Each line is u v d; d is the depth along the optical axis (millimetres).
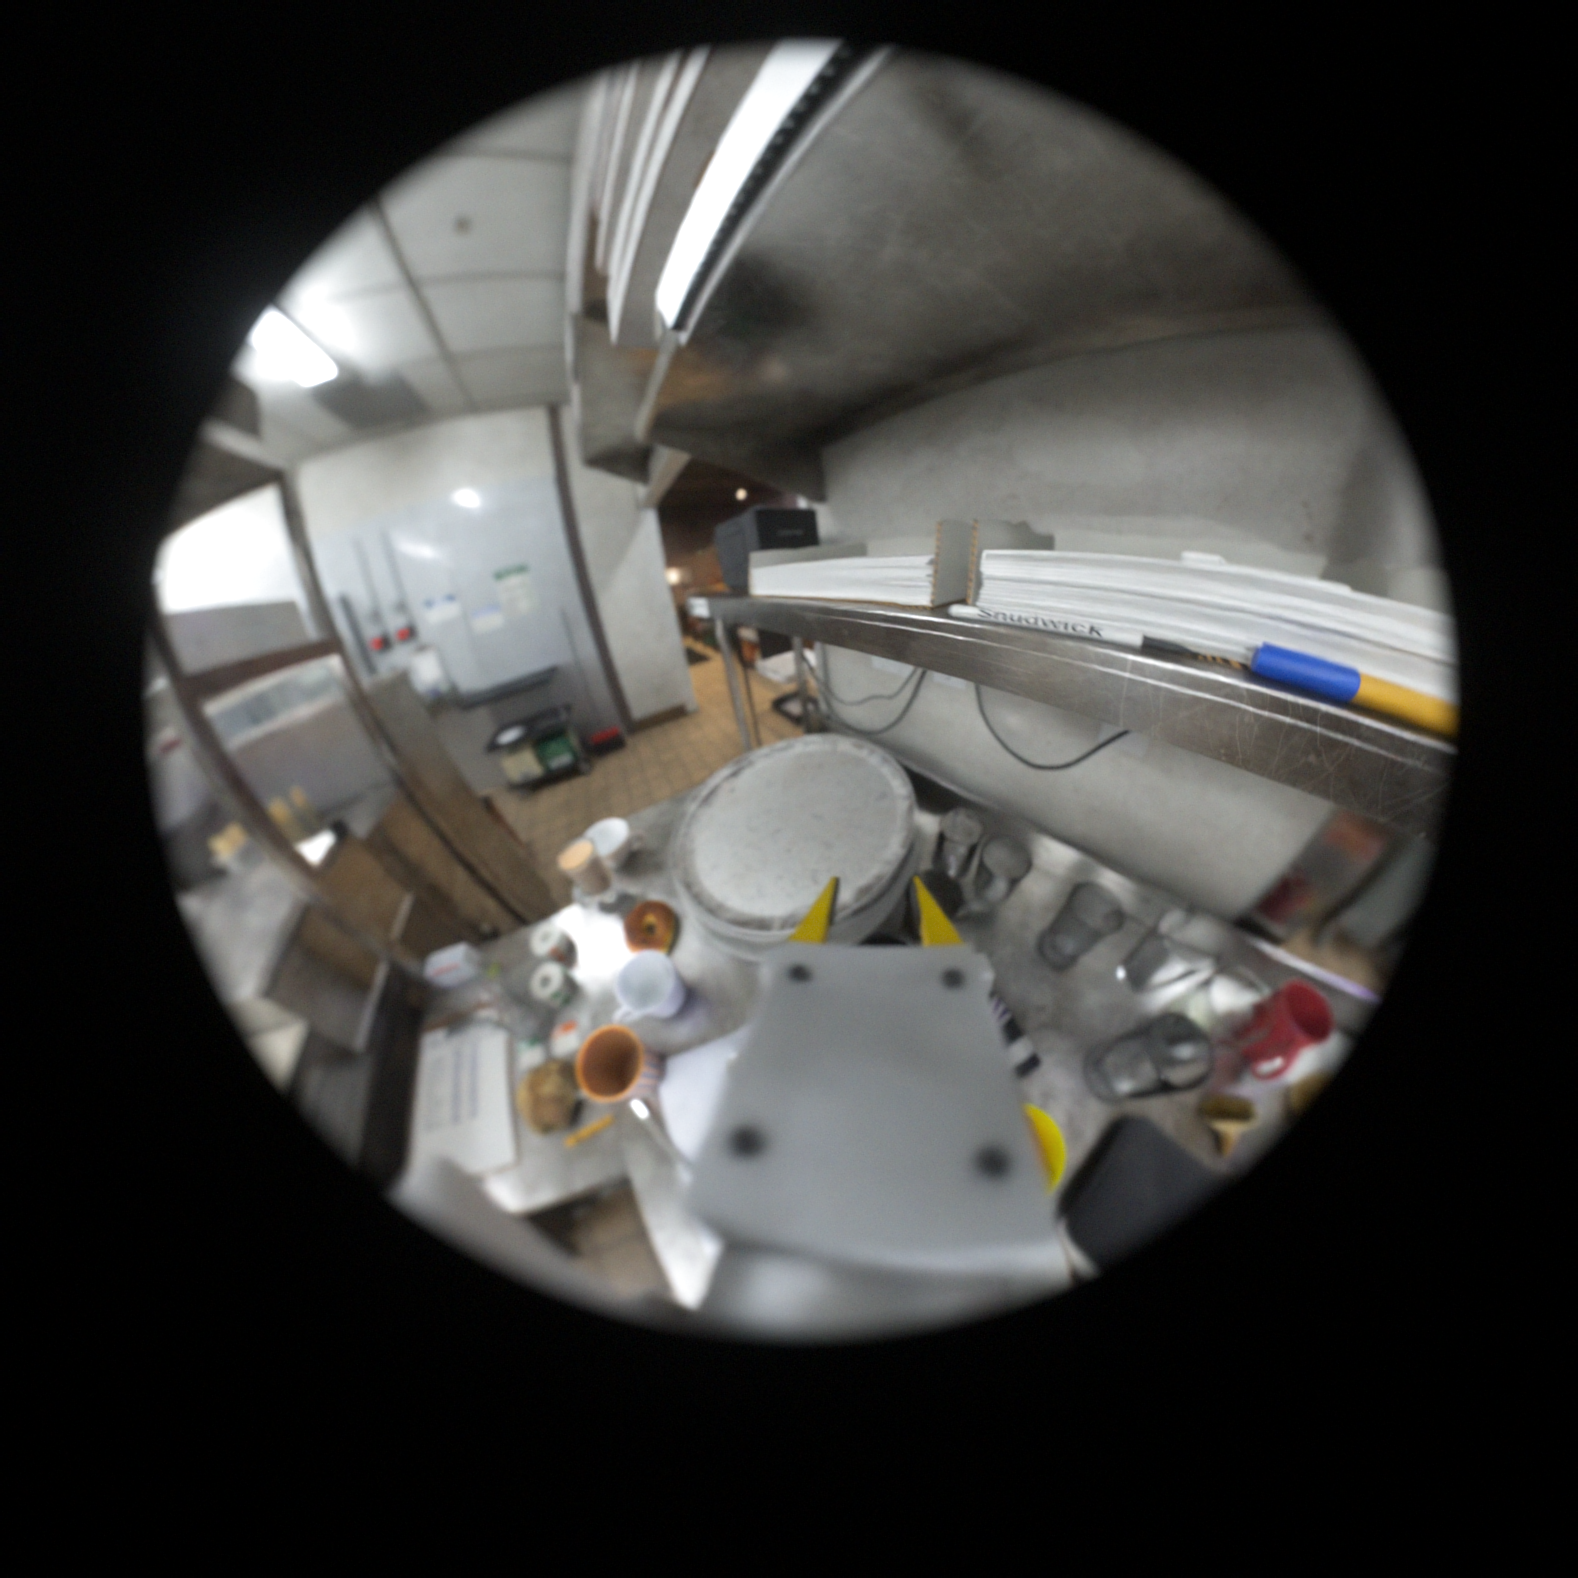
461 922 553
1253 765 66
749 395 375
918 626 208
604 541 2270
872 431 484
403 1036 205
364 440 864
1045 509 324
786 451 565
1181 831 265
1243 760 69
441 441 1240
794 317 216
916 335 244
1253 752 66
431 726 776
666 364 241
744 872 455
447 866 611
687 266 123
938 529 203
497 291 568
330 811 416
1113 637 117
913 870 475
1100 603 133
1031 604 163
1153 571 104
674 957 385
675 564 7036
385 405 759
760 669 1744
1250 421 101
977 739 543
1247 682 66
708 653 5431
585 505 2081
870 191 79
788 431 533
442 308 488
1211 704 79
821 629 302
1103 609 134
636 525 2383
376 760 534
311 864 180
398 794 523
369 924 239
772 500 6603
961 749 581
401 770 483
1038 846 438
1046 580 151
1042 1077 177
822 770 642
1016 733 471
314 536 831
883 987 62
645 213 96
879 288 175
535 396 1452
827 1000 59
